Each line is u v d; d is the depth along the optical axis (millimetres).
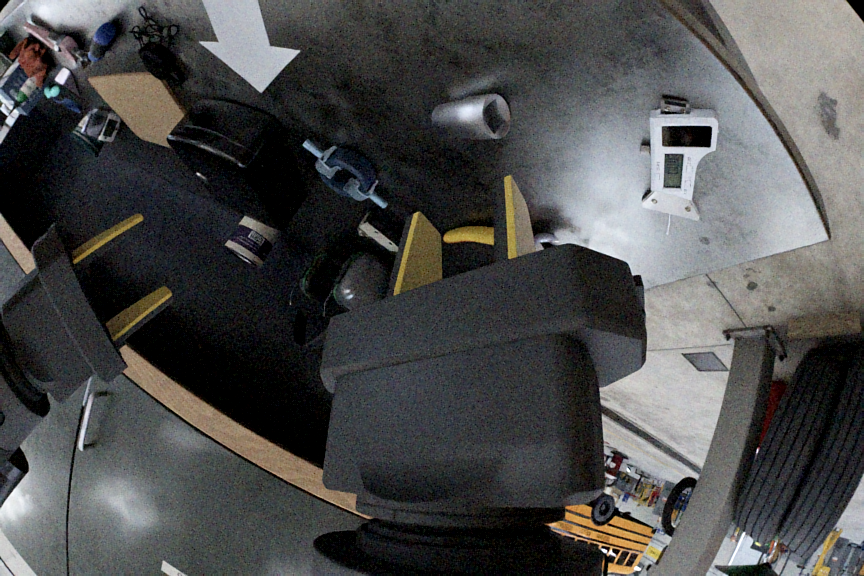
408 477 80
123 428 392
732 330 1326
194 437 423
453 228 366
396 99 206
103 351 152
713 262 188
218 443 432
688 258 204
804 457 639
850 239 399
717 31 130
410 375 95
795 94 265
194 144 253
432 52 152
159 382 412
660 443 4811
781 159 83
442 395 86
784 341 1067
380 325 107
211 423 429
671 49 80
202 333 699
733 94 77
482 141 216
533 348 77
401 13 127
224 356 709
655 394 2905
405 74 178
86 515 351
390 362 100
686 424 3174
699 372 1973
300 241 715
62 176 567
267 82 221
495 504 67
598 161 178
